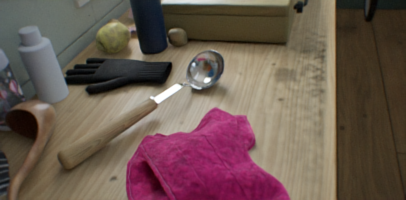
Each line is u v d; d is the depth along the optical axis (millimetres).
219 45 928
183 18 926
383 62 2456
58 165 624
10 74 676
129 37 944
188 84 793
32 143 679
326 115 666
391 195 1586
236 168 535
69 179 595
